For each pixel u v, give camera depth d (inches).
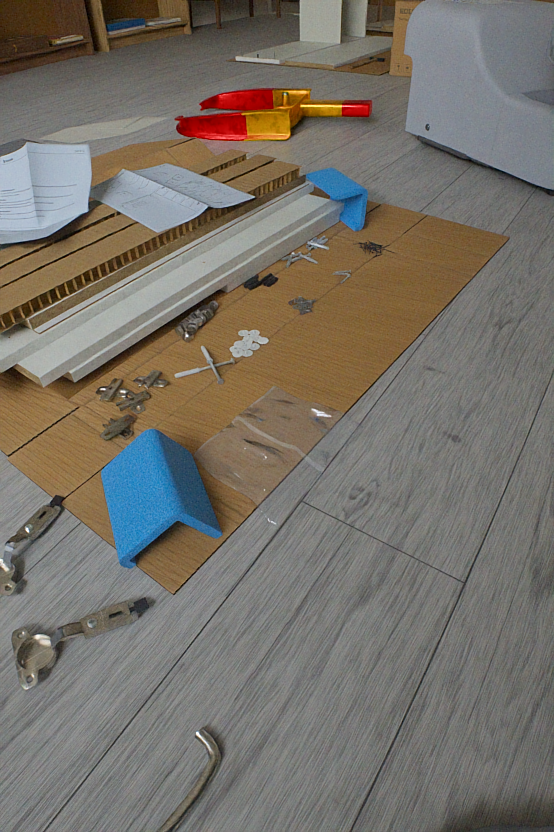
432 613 19.08
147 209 34.87
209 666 17.88
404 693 17.07
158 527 19.41
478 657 17.84
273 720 16.58
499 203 46.55
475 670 17.52
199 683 17.47
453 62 50.35
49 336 27.69
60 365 26.63
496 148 49.64
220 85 86.01
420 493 23.11
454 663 17.72
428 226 42.62
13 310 26.69
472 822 14.34
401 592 19.73
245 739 16.18
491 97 47.95
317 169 53.68
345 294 35.03
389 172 52.69
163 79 91.74
